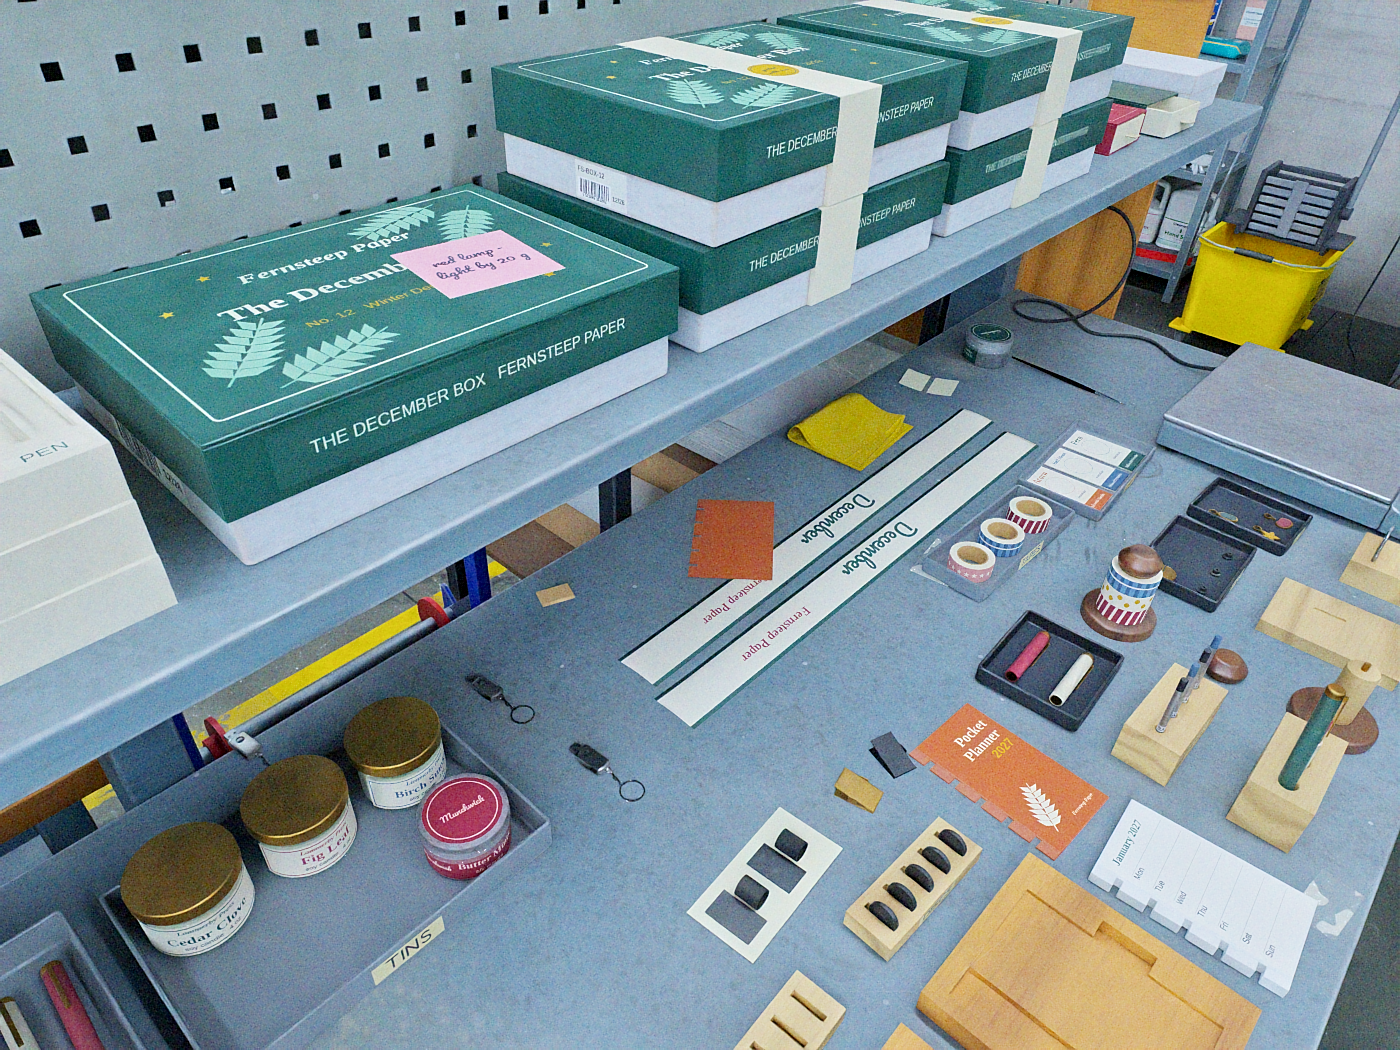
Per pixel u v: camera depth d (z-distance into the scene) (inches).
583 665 35.13
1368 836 30.27
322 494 18.32
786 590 38.86
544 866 28.48
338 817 27.20
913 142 28.57
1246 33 137.97
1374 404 48.78
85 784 33.07
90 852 28.37
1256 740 33.29
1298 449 45.01
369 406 18.04
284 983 25.33
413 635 57.88
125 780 29.20
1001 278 62.77
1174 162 42.87
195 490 17.50
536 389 21.05
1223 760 32.54
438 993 25.37
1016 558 40.82
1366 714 33.80
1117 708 34.28
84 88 20.65
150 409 17.26
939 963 26.48
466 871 27.56
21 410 16.13
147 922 24.46
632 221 25.06
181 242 23.50
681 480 65.10
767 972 26.11
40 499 14.72
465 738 32.24
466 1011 25.02
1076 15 35.94
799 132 23.98
